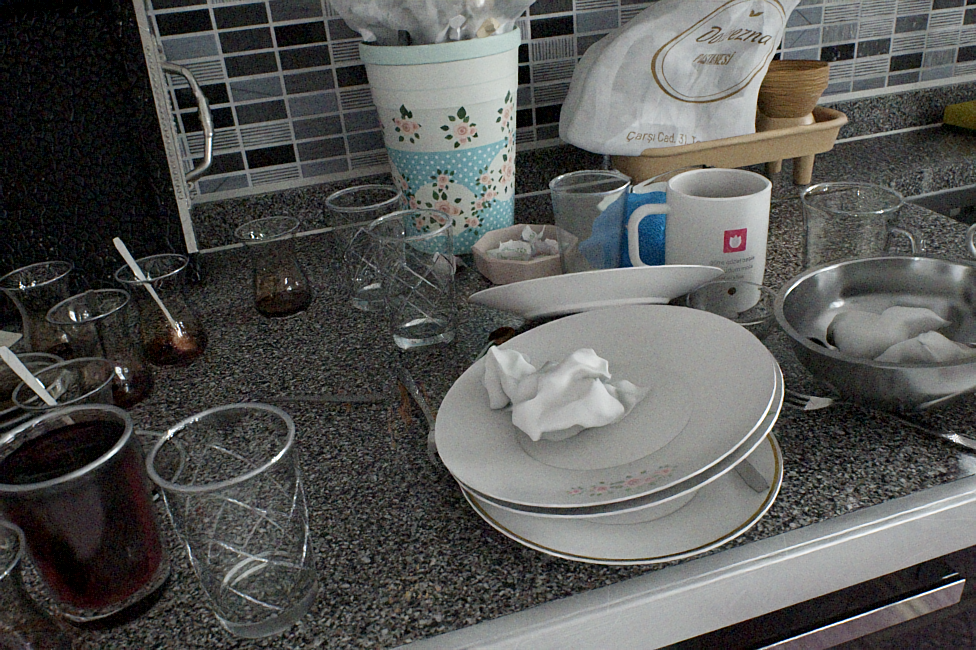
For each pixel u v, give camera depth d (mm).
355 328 668
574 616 372
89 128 750
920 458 453
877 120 1052
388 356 618
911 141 1024
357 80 859
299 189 873
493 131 744
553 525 413
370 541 430
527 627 368
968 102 1058
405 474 481
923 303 534
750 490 420
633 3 909
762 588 398
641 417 459
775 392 425
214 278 797
